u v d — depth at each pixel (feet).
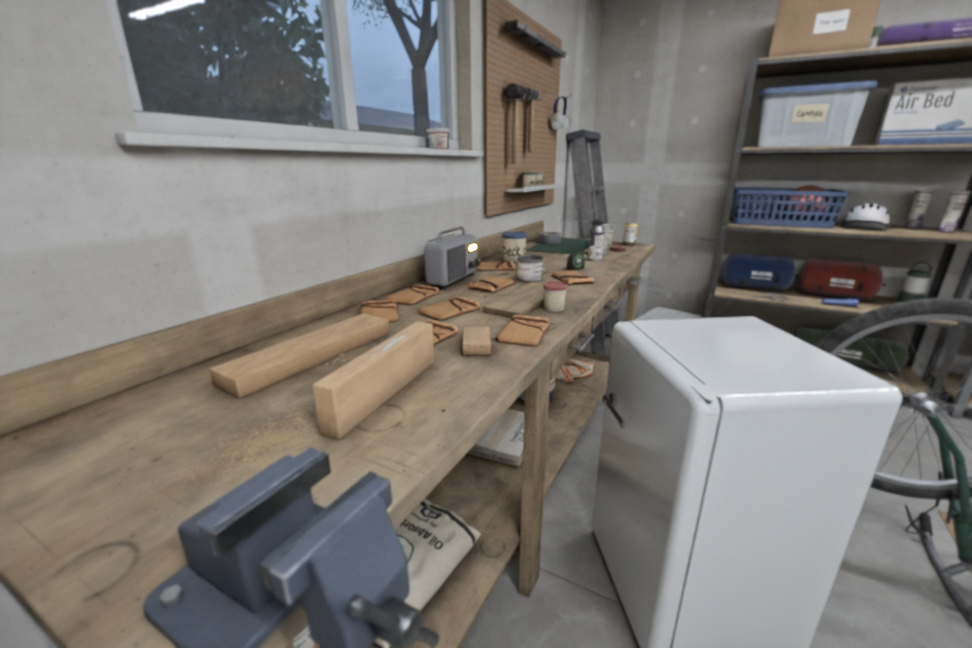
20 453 2.075
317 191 3.749
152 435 2.212
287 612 1.312
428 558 3.757
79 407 2.468
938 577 4.728
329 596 1.040
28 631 2.490
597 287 4.883
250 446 2.126
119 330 2.643
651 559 3.645
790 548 3.409
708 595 3.509
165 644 1.248
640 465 3.802
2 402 2.188
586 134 8.830
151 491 1.833
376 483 1.263
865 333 4.336
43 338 2.344
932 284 8.419
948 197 7.972
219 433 2.229
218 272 3.113
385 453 2.074
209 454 2.067
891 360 8.453
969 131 6.934
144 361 2.720
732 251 9.888
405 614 1.127
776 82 8.632
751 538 3.331
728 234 9.823
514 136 6.376
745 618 3.650
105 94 2.407
